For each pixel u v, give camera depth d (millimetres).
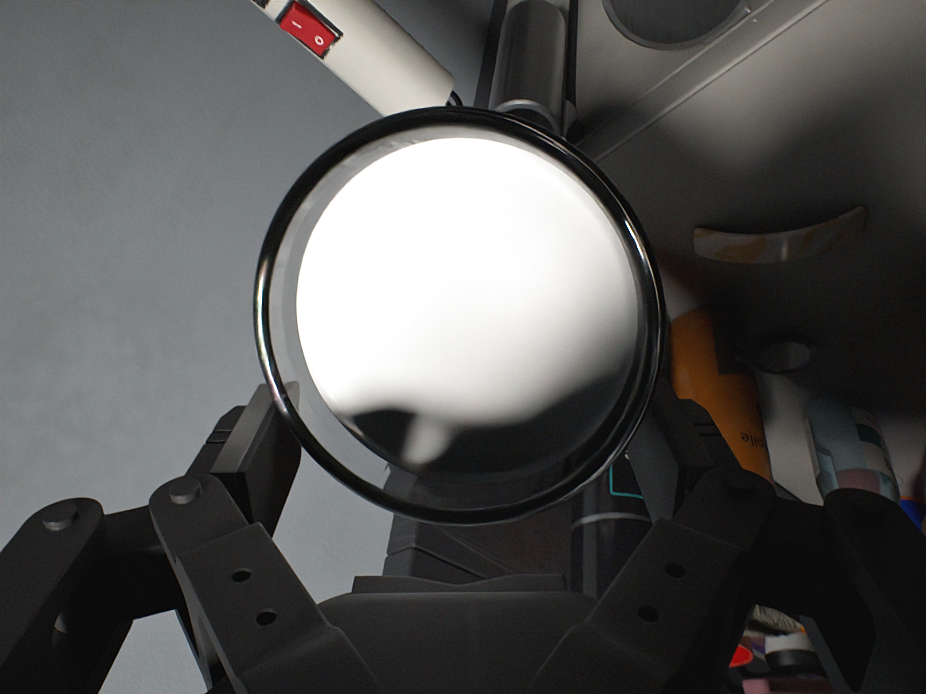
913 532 106
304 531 359
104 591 114
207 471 133
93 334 328
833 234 432
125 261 354
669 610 87
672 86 404
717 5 382
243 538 101
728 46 381
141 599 117
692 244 472
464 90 663
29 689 93
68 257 335
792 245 436
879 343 524
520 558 416
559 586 100
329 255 151
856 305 497
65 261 333
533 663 87
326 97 518
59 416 303
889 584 96
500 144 138
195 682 295
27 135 347
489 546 403
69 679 108
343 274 151
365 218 148
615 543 342
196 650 113
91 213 352
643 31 387
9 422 289
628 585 91
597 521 353
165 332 353
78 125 368
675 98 395
